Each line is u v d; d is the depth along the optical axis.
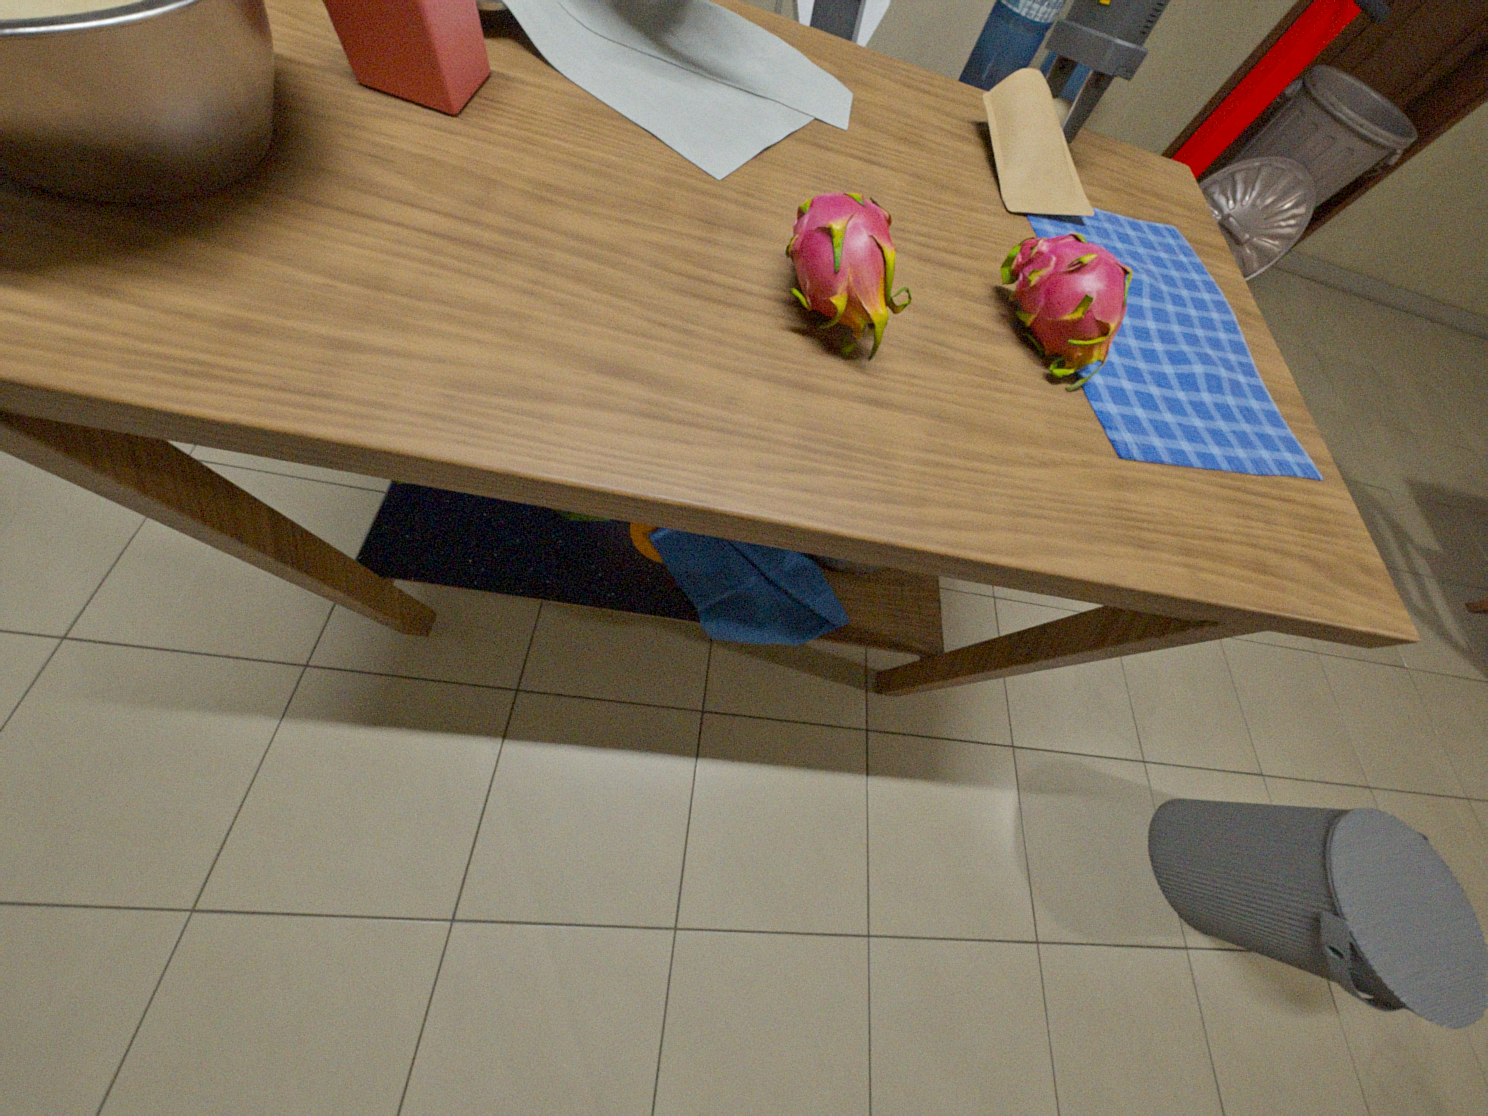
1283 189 1.874
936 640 0.969
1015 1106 0.899
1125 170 0.611
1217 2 1.717
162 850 0.780
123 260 0.271
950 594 1.304
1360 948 0.795
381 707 0.920
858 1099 0.853
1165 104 1.983
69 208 0.275
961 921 1.000
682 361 0.332
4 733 0.792
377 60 0.349
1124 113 2.022
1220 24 1.765
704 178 0.415
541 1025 0.799
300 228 0.305
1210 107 1.974
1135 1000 1.015
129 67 0.225
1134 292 0.492
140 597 0.903
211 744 0.844
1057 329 0.391
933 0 1.403
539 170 0.373
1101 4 0.487
